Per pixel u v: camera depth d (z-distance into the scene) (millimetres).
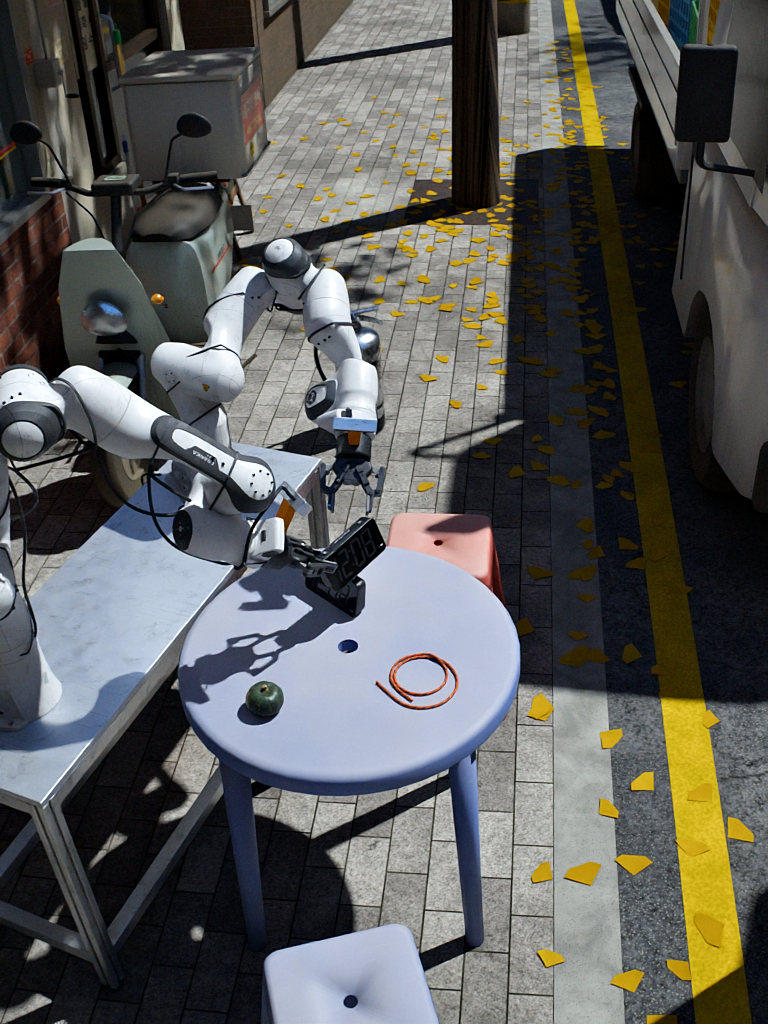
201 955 2352
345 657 2149
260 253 5747
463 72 5758
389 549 2434
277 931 2398
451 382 4471
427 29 10588
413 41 10122
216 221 4297
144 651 2215
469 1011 2217
